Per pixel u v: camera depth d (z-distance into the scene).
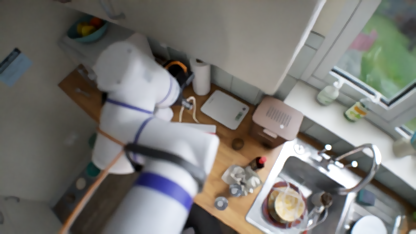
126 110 0.302
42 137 1.103
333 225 0.679
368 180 0.424
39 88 0.926
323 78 0.738
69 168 1.498
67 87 1.016
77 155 1.523
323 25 0.420
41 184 1.254
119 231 0.178
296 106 0.754
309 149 0.815
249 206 0.709
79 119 1.356
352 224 0.650
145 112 0.327
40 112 1.008
